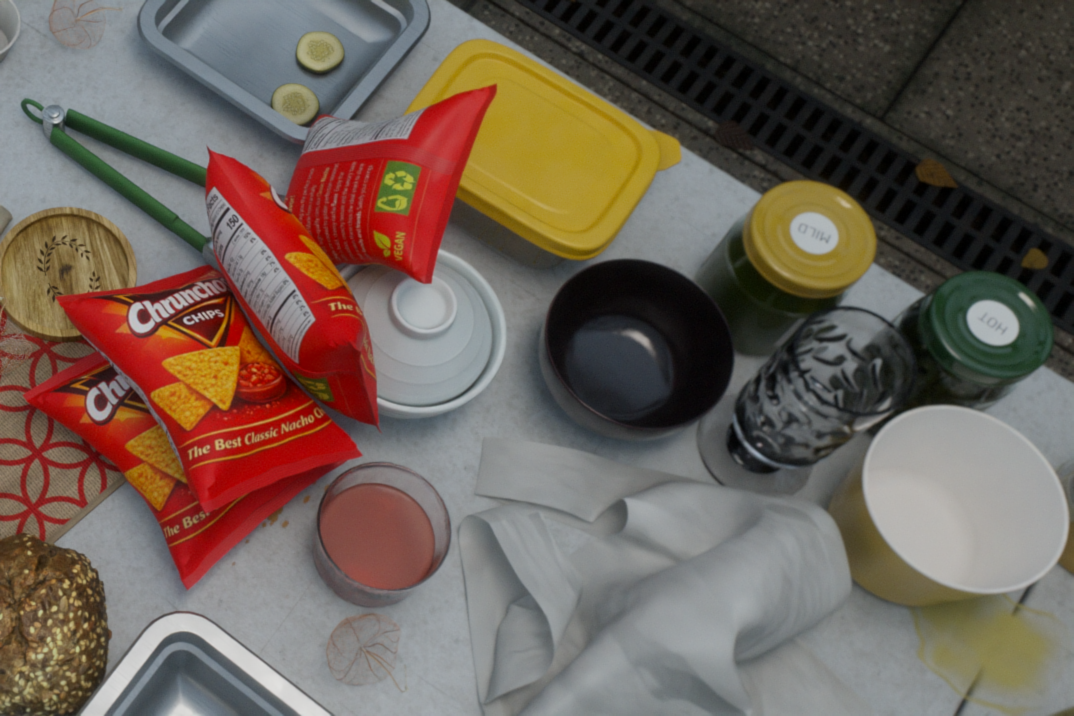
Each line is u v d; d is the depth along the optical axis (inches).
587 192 42.58
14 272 44.21
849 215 40.62
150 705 39.43
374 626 40.61
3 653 38.76
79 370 41.87
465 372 40.32
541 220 42.24
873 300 44.47
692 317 42.14
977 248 77.83
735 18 83.09
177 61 45.62
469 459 42.45
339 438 39.15
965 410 39.25
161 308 38.66
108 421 40.41
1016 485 39.66
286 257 37.43
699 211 45.56
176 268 44.67
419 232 38.62
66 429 42.54
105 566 41.17
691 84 85.59
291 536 41.54
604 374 42.88
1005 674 40.30
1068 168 79.61
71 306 38.56
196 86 47.11
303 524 41.68
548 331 41.79
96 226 44.82
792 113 83.15
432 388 40.16
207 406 37.19
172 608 40.74
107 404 40.51
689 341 42.41
